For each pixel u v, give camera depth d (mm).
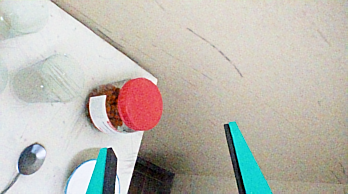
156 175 1846
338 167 1156
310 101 780
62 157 618
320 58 624
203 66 744
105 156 132
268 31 587
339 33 552
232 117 966
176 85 859
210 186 1689
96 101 630
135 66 772
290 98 788
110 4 617
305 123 894
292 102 804
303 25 554
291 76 701
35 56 596
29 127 577
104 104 614
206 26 613
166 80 846
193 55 712
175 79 830
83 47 672
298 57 636
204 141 1223
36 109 589
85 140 657
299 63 653
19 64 573
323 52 606
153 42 700
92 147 668
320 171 1241
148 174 1803
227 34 620
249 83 767
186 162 1567
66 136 627
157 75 832
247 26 587
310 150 1067
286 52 630
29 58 587
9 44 564
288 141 1039
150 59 768
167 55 735
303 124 902
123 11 627
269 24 570
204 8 570
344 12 508
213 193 1662
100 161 130
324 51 603
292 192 1433
